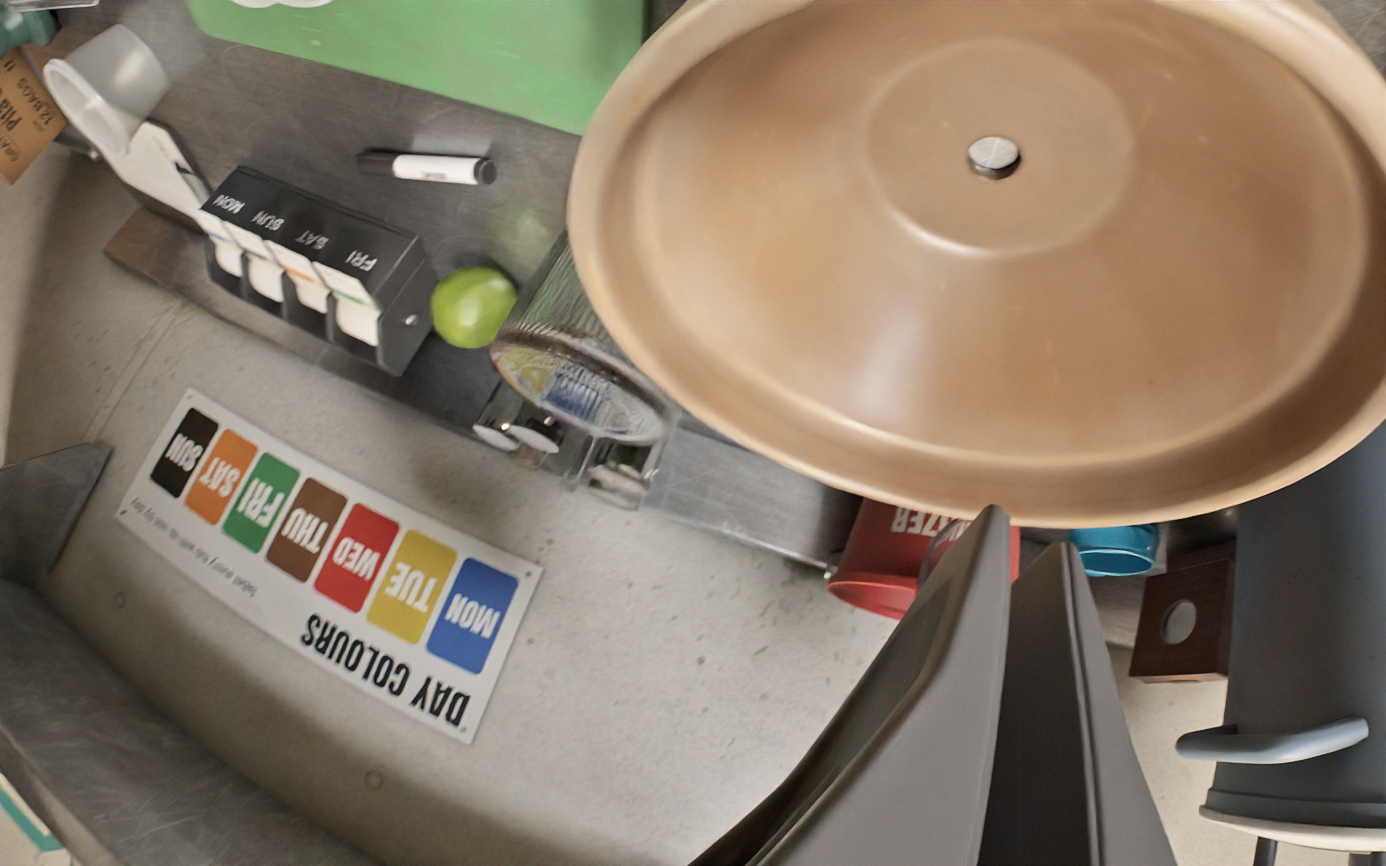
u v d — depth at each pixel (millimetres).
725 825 493
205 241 462
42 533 429
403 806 444
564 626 567
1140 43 160
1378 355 133
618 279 218
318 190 471
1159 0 81
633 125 144
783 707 561
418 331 538
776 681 574
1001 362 307
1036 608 66
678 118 180
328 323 480
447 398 639
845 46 199
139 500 513
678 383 268
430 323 556
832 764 61
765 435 301
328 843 383
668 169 204
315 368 639
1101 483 268
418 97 335
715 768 521
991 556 62
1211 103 161
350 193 459
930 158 265
